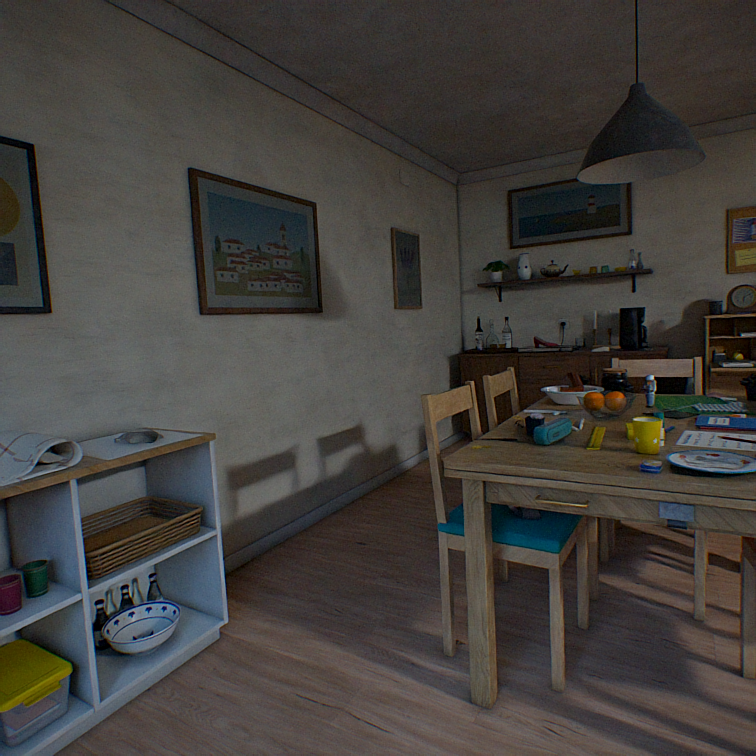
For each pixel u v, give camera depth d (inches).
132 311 81.76
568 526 65.29
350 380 134.42
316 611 83.25
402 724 58.86
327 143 125.88
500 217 188.72
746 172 151.33
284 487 112.48
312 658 71.47
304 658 71.57
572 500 52.69
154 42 85.13
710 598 80.96
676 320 164.09
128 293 81.18
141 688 66.30
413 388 165.17
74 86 74.05
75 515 58.00
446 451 180.73
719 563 91.82
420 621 78.92
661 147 62.36
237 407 100.78
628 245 168.74
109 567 62.76
